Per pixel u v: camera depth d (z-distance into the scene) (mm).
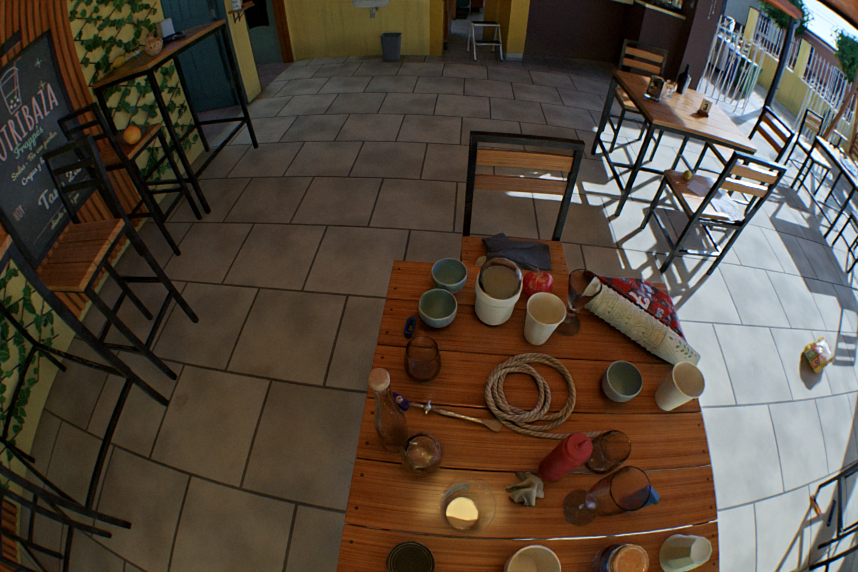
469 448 719
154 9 1724
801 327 1711
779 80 3804
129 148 1522
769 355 1606
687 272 1976
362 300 1841
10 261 1122
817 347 1490
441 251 2045
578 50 4287
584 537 611
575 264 1997
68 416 1355
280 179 2489
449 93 3371
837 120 2837
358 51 4166
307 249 2057
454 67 3871
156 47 1489
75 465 1206
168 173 2442
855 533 747
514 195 2360
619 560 493
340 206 2285
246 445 1382
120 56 1521
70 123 1355
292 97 3416
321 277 1931
